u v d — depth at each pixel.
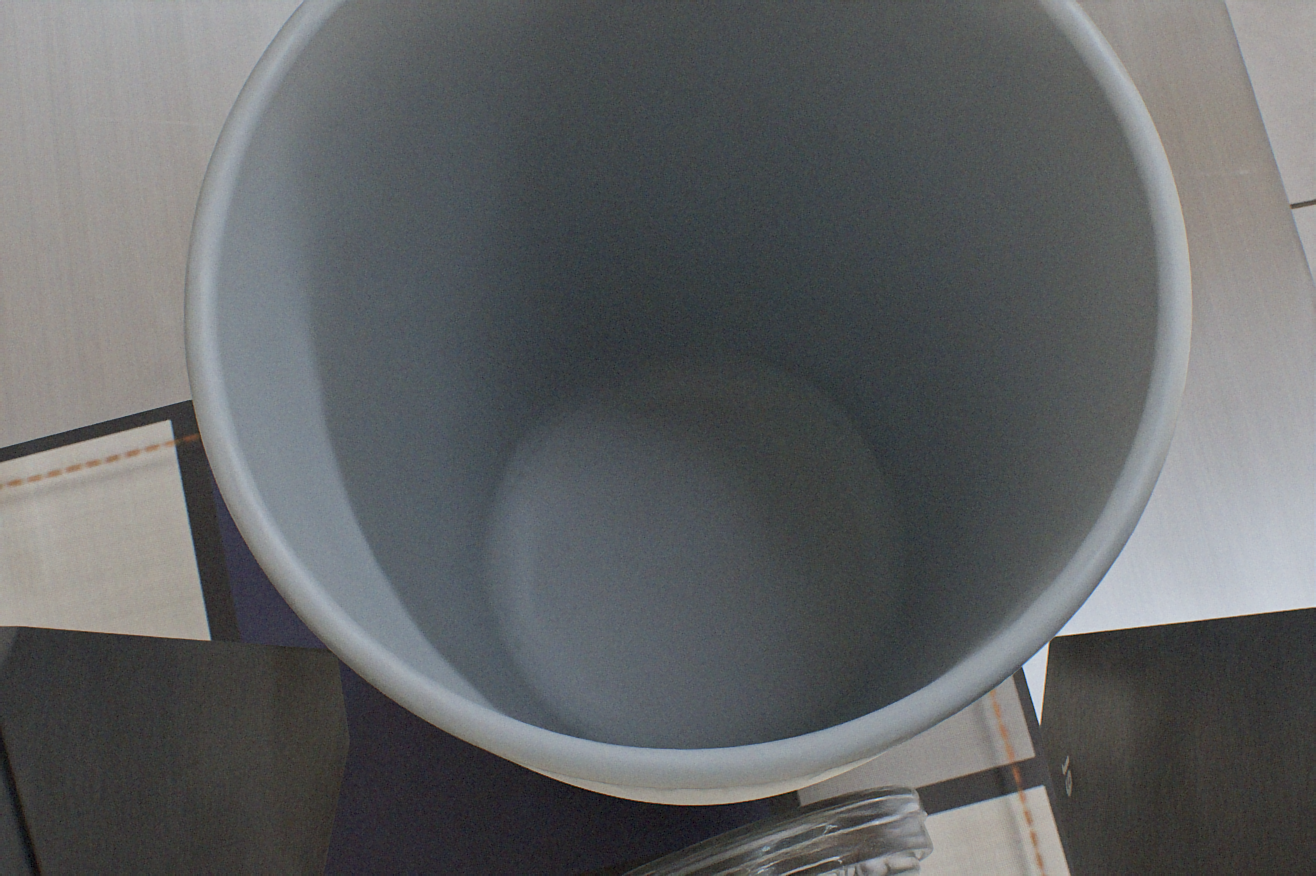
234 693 0.143
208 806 0.134
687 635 0.256
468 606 0.242
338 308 0.192
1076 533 0.159
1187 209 0.277
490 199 0.211
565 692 0.254
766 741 0.251
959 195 0.198
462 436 0.241
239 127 0.161
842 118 0.202
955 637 0.205
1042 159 0.177
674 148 0.216
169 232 0.281
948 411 0.230
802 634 0.255
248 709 0.147
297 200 0.175
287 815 0.160
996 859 0.251
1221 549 0.263
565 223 0.225
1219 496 0.265
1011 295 0.198
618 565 0.259
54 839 0.101
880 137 0.201
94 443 0.270
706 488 0.261
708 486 0.261
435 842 0.254
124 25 0.290
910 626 0.244
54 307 0.279
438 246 0.210
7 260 0.281
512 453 0.259
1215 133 0.280
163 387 0.275
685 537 0.259
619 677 0.255
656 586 0.258
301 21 0.163
